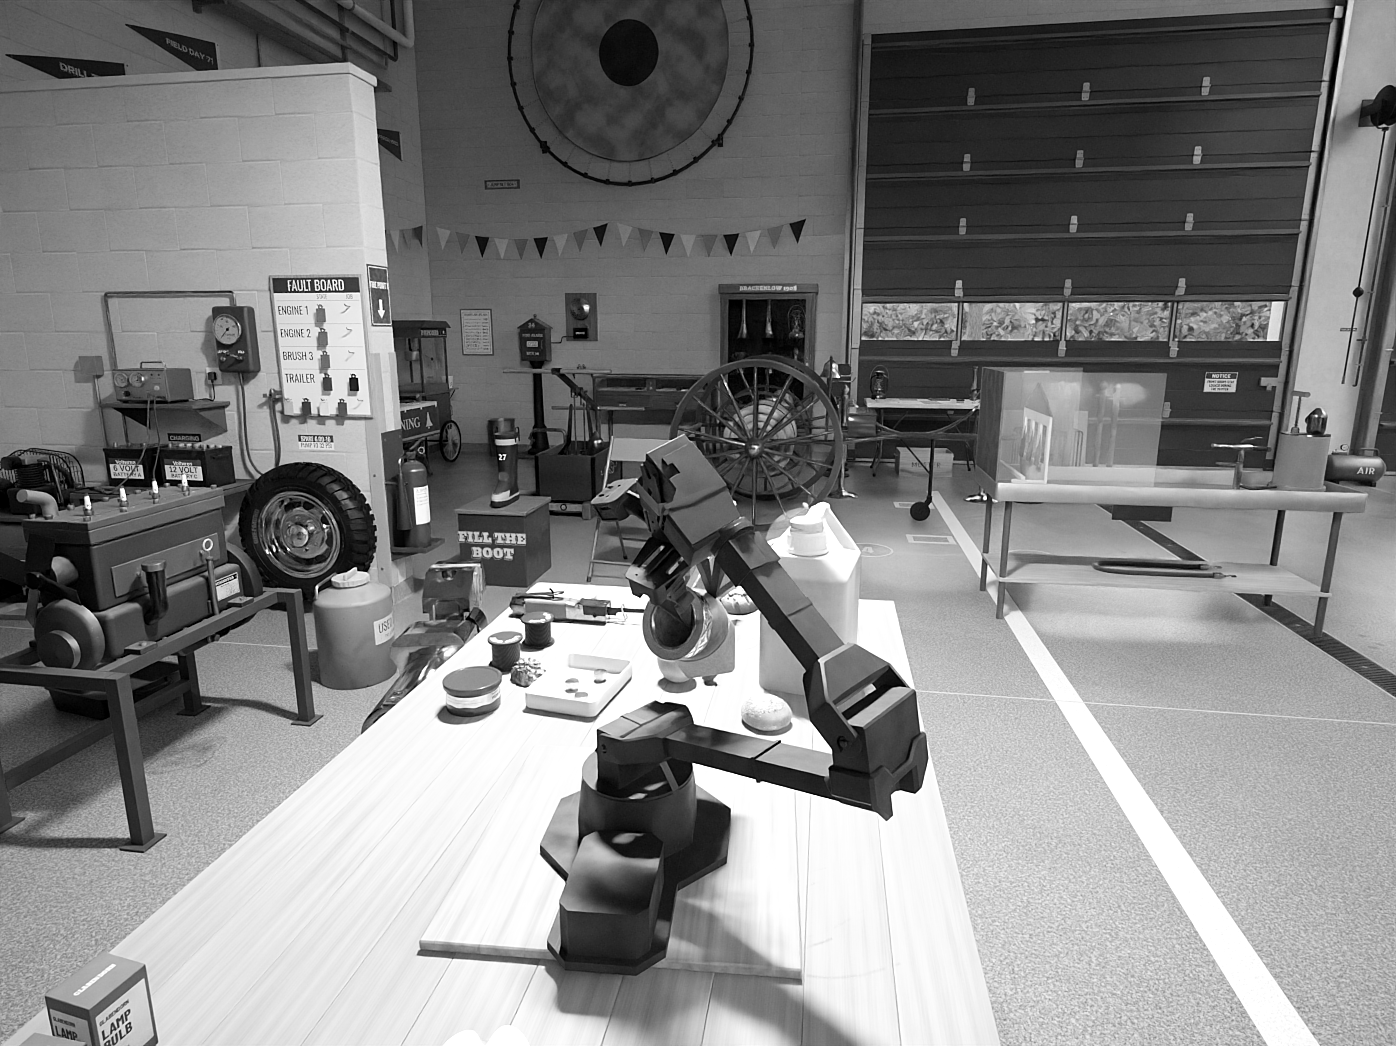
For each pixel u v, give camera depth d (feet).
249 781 8.264
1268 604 13.591
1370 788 8.148
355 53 24.865
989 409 13.076
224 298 12.957
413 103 28.376
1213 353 25.992
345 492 12.525
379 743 3.576
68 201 13.063
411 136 28.316
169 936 2.434
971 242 26.490
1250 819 7.629
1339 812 7.741
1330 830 7.461
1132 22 24.480
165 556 7.935
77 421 13.884
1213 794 8.041
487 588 14.482
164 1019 2.140
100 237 13.095
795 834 2.875
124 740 6.979
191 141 12.501
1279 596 14.068
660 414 29.606
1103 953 5.982
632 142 27.662
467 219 29.285
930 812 3.065
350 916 2.518
